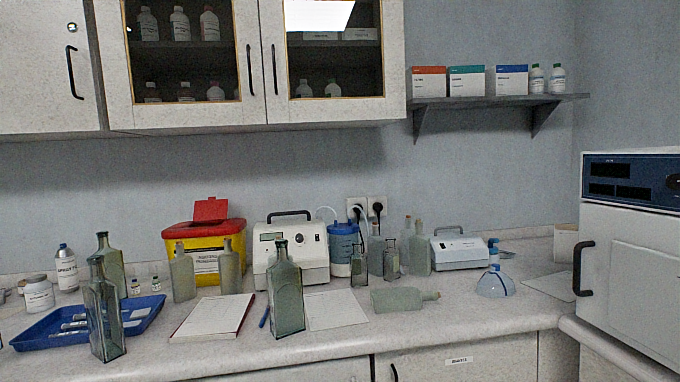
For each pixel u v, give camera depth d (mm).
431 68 1151
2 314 942
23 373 665
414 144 1322
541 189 1434
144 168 1193
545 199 1442
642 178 574
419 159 1339
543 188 1435
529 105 1344
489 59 1337
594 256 679
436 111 1328
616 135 1230
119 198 1192
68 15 839
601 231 659
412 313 827
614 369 688
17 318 913
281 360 695
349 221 1115
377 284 1018
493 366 818
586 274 701
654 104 1094
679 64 1017
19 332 834
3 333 833
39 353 735
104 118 899
